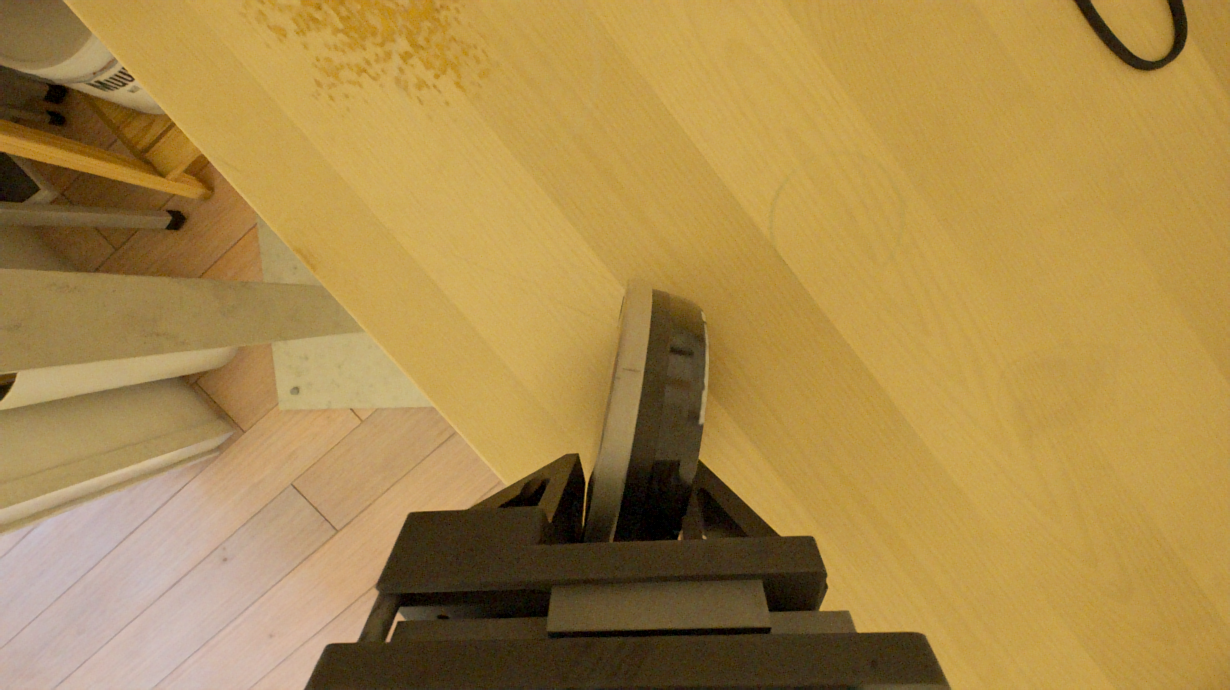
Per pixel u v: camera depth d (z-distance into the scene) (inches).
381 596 3.46
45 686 48.31
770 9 7.90
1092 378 8.80
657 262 8.43
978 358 8.73
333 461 45.44
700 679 2.67
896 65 8.03
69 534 46.15
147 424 38.70
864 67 8.03
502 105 8.05
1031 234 8.44
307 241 8.32
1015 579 9.33
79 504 33.40
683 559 3.27
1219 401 8.89
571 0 7.85
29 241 41.14
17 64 28.74
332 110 8.04
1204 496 9.14
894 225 8.39
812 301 8.56
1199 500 9.15
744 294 8.53
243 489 45.72
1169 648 9.57
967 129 8.18
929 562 9.26
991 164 8.27
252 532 46.32
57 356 17.64
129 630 47.57
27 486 29.46
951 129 8.18
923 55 8.02
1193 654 9.59
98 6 7.78
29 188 32.25
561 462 5.29
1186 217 8.42
